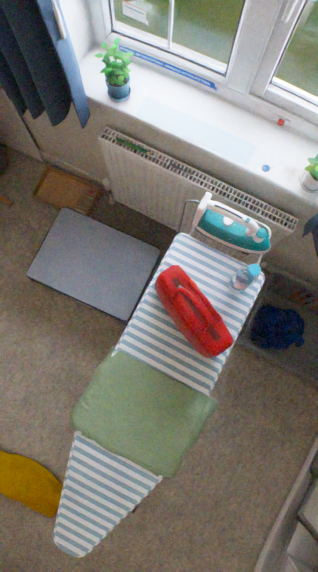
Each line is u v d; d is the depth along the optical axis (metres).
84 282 1.799
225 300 1.188
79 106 1.247
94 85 1.309
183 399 1.128
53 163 2.210
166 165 1.415
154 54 1.263
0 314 2.058
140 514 1.866
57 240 1.837
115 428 1.111
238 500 1.879
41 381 1.992
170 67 1.282
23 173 2.215
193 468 1.911
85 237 1.840
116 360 1.144
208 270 1.206
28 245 2.132
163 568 1.813
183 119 1.281
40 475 1.845
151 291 1.193
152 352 1.157
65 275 1.803
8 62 1.057
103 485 1.084
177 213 1.753
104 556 1.824
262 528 1.850
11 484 1.833
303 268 1.862
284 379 1.996
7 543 1.833
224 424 1.953
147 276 1.805
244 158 1.254
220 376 1.999
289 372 2.003
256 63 1.080
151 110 1.287
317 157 1.114
